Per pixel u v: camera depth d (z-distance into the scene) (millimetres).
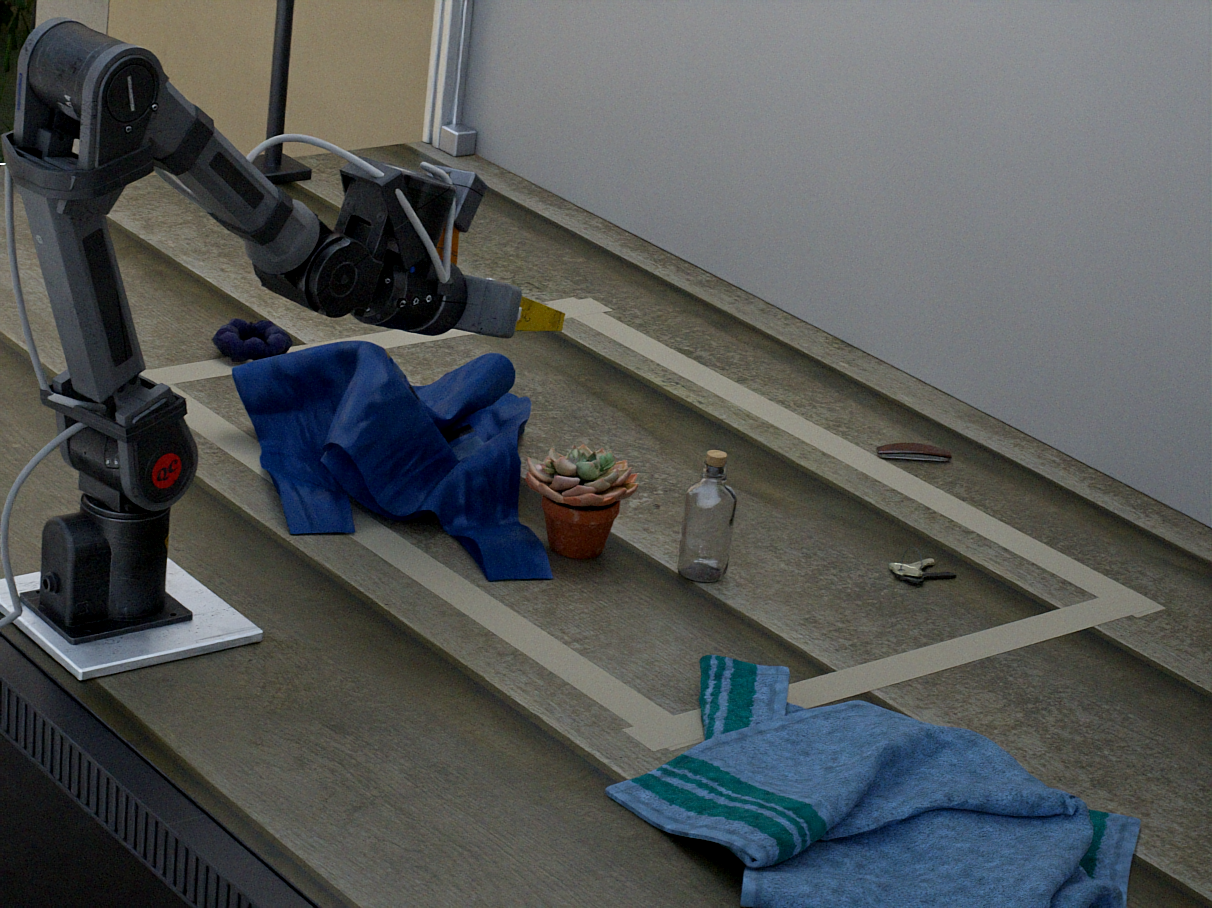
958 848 1985
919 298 2836
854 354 2894
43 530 2181
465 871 1942
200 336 2768
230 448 2538
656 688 2211
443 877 1932
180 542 2359
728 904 1935
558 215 3189
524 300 2416
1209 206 2546
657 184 3116
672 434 2666
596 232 3150
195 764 2035
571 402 2711
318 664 2192
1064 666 2307
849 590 2401
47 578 2173
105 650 2155
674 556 2429
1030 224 2713
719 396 2760
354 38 3632
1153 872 2020
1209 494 2581
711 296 3005
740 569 2418
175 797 1997
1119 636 2366
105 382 2121
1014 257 2733
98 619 2186
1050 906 1915
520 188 3260
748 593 2378
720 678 2195
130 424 2121
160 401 2135
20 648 2166
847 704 2187
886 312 2873
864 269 2890
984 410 2785
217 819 1973
